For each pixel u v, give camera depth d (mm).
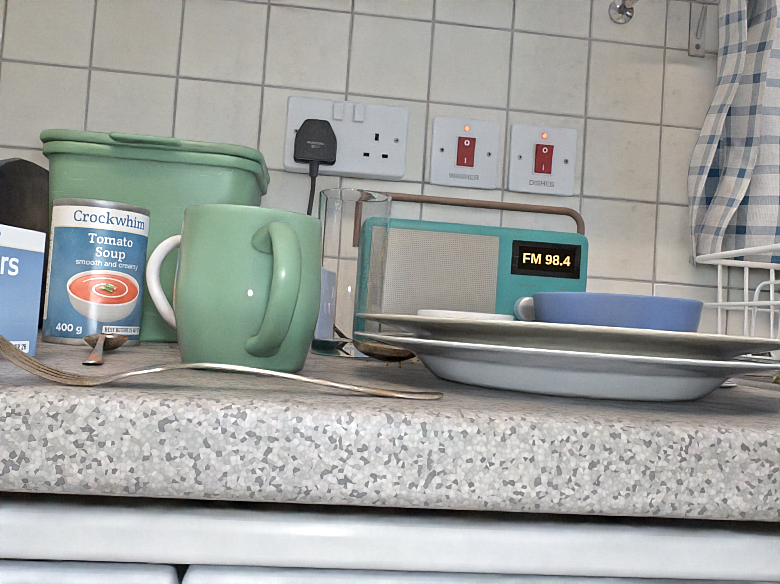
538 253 737
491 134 893
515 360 356
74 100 850
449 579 332
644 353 360
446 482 278
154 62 862
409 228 726
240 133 870
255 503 350
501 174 902
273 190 871
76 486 265
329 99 849
